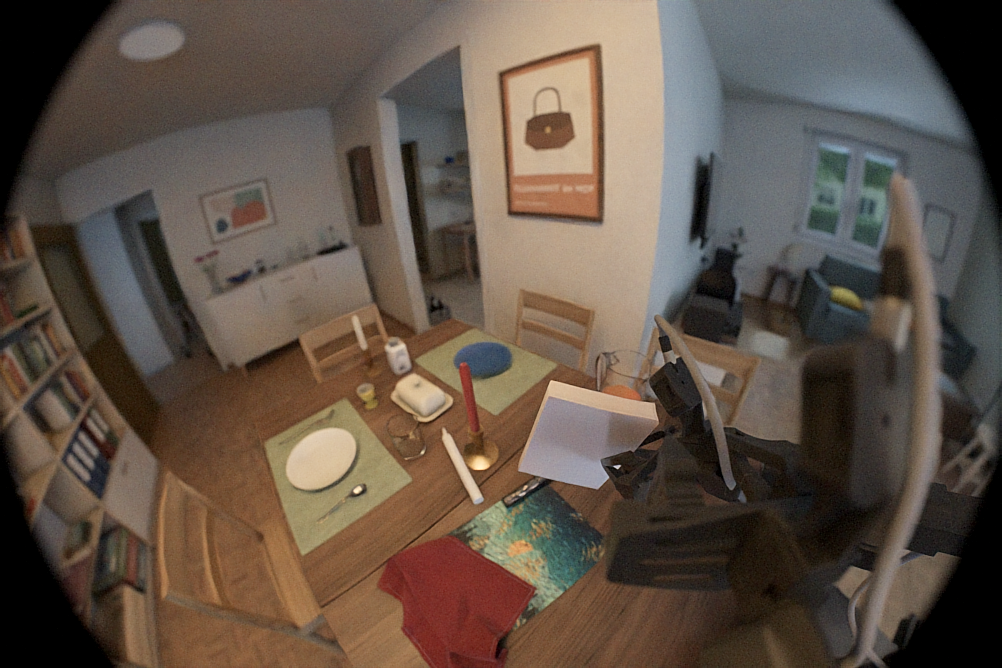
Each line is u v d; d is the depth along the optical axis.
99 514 0.464
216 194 1.818
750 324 2.471
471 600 0.366
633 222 0.987
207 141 1.573
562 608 0.348
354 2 0.825
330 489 0.557
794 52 0.879
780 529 0.065
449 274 4.198
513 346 1.056
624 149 0.882
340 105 2.106
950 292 0.987
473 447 0.662
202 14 0.442
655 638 0.276
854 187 1.654
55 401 0.446
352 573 0.397
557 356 1.561
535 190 1.206
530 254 1.400
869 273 1.664
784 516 0.068
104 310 1.228
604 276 1.172
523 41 0.889
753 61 1.217
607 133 0.893
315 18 0.851
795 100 1.585
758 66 1.261
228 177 1.854
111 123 0.642
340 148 2.419
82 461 0.500
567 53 0.800
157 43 0.398
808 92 1.314
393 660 0.271
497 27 0.915
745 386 0.759
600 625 0.314
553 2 0.720
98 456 0.630
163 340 2.335
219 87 1.081
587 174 1.013
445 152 3.535
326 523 0.481
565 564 0.414
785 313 2.388
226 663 0.425
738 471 0.152
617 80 0.767
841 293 1.787
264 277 2.127
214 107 1.298
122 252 1.697
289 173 2.283
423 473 0.609
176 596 0.217
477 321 2.902
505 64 0.997
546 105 0.977
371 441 0.691
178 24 0.396
